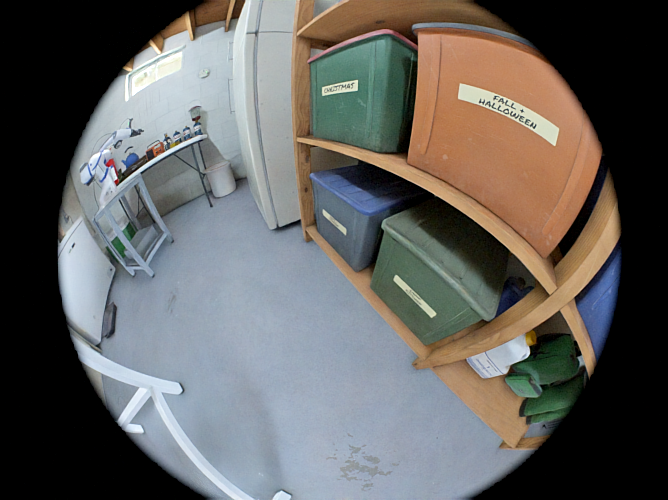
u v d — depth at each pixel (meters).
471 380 0.326
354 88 0.260
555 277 0.085
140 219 0.964
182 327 0.503
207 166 1.365
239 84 0.415
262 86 0.408
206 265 0.794
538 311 0.103
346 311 0.677
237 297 0.680
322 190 0.607
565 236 0.120
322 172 0.649
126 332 0.294
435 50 0.083
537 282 0.136
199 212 1.224
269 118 0.544
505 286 0.415
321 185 0.573
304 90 0.402
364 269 0.694
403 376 0.472
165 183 1.063
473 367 0.354
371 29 0.158
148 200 0.582
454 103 0.137
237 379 0.416
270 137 0.614
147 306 0.497
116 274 0.530
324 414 0.370
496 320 0.217
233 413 0.304
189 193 1.384
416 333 0.474
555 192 0.065
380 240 0.613
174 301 0.586
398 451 0.231
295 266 0.837
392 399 0.407
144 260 0.579
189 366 0.383
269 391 0.411
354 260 0.638
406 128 0.319
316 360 0.523
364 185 0.569
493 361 0.275
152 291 0.580
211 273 0.759
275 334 0.582
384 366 0.508
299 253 0.902
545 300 0.092
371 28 0.152
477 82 0.081
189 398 0.271
